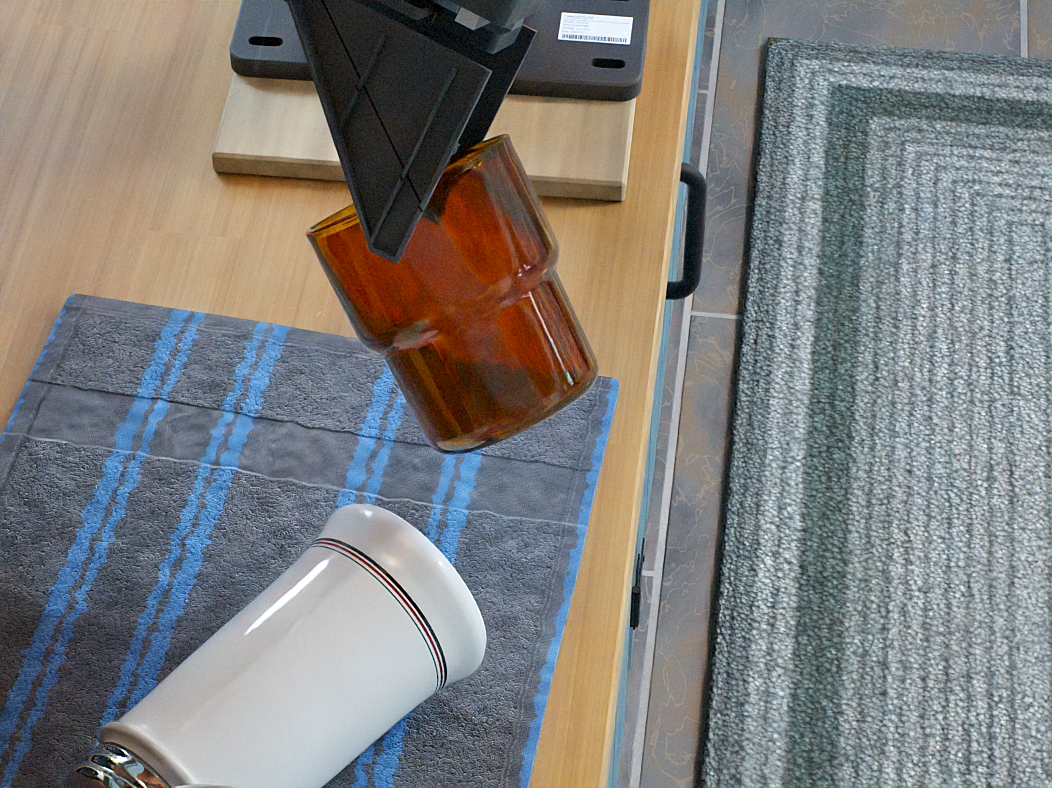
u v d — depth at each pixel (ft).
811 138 8.386
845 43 8.698
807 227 8.111
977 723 6.868
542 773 3.174
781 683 6.946
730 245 8.096
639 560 6.259
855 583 7.179
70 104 3.989
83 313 3.671
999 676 6.970
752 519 7.320
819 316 7.857
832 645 7.035
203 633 3.297
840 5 8.877
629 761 6.810
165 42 4.087
